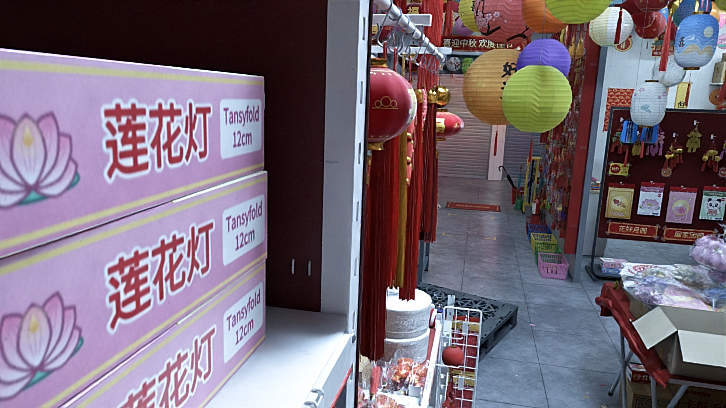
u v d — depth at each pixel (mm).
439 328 2218
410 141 1173
